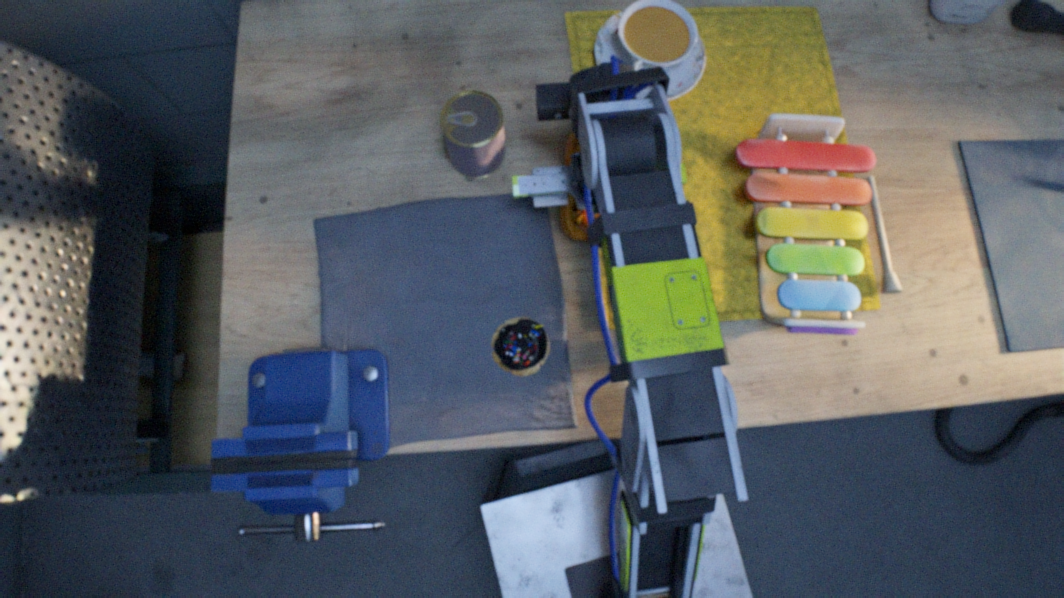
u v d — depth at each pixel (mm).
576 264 737
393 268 734
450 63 797
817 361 713
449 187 758
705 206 751
